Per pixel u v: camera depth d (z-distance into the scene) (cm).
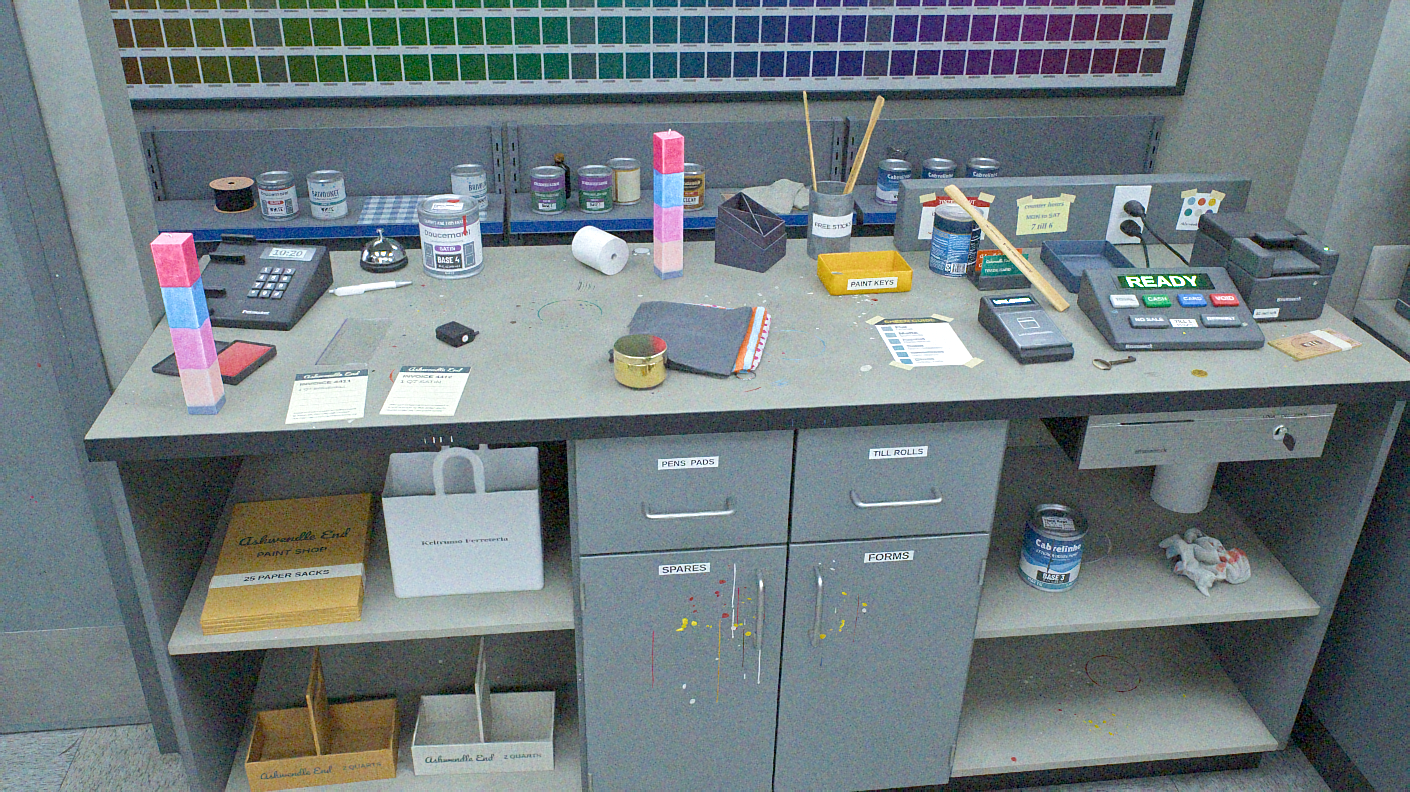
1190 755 224.1
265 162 369.0
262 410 168.4
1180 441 185.6
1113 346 189.9
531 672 238.7
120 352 192.7
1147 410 180.3
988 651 247.0
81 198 180.0
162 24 352.5
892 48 383.1
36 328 196.8
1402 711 210.0
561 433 169.5
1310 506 212.7
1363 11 197.0
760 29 375.0
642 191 386.6
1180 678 240.9
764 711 202.5
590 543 181.1
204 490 206.3
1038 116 394.0
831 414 173.6
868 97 388.4
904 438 178.9
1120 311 193.8
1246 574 217.2
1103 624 206.4
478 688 206.1
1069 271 210.4
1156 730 227.9
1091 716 230.9
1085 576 217.5
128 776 228.2
